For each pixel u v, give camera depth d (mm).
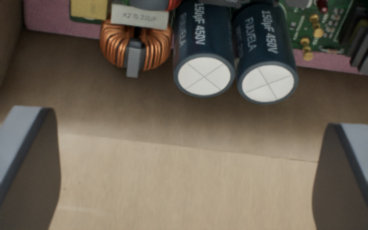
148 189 158
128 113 168
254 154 166
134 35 166
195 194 160
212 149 164
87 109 166
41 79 172
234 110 177
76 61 180
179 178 160
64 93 169
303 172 167
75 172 156
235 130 171
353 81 199
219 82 155
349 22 173
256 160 165
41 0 175
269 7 167
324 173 100
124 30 161
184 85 156
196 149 163
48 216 99
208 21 157
